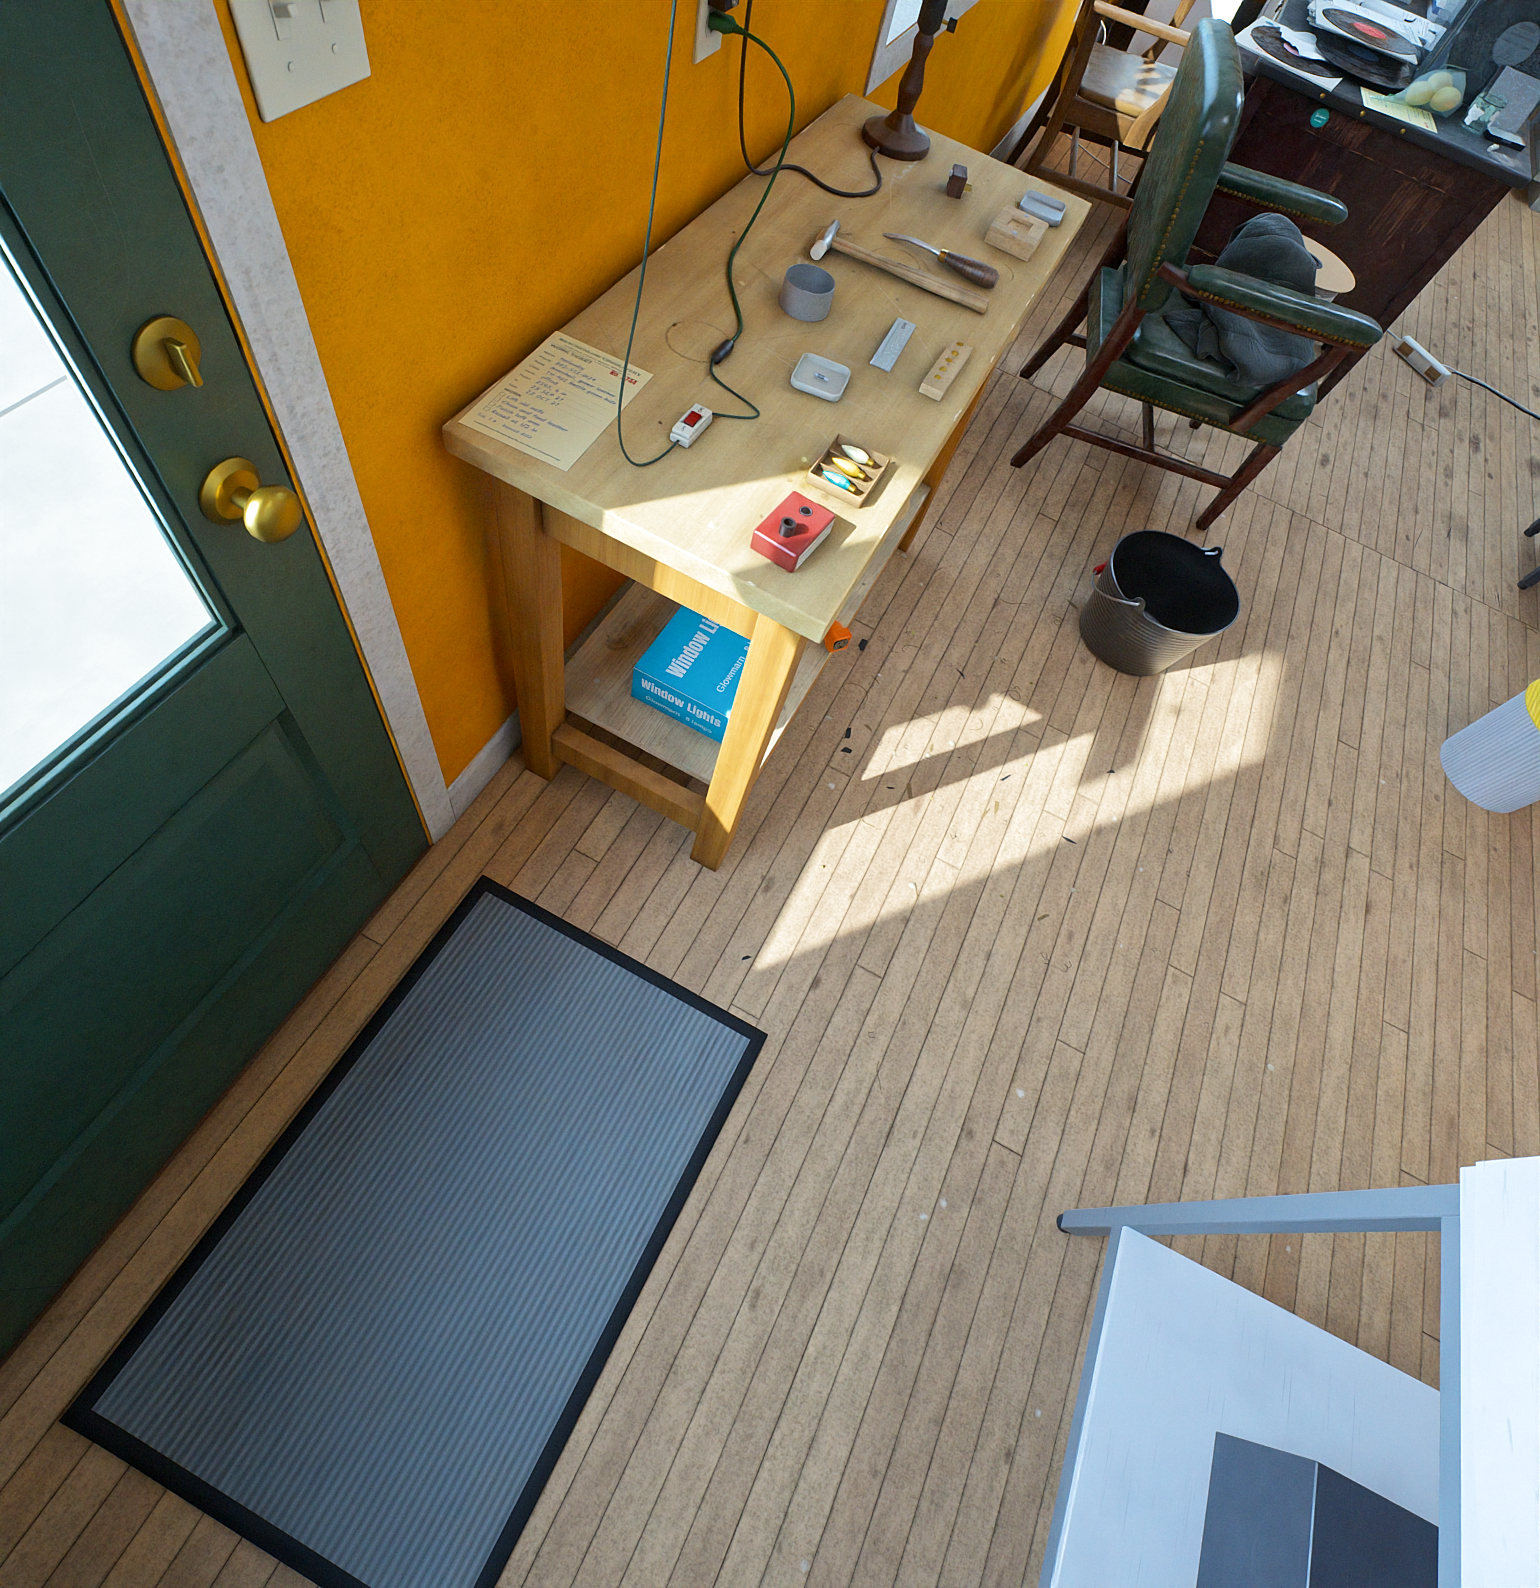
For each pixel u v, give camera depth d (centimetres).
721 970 158.9
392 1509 114.5
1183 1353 121.1
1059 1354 138.4
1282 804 204.1
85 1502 109.9
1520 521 284.1
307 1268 125.4
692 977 157.3
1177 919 182.8
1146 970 175.4
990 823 185.9
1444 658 241.9
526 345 107.7
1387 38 249.3
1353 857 200.2
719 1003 155.9
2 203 51.7
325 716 108.2
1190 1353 121.3
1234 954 181.2
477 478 112.7
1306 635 235.6
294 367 75.9
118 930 93.3
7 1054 87.4
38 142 51.3
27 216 52.7
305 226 70.6
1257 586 242.0
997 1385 134.7
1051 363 277.8
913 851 178.9
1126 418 270.4
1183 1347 121.5
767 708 117.1
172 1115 123.2
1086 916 179.0
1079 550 235.2
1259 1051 171.3
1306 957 184.2
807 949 164.0
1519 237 405.0
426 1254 128.8
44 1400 113.8
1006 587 222.7
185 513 74.0
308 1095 136.6
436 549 112.2
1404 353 323.2
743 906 165.9
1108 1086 161.9
